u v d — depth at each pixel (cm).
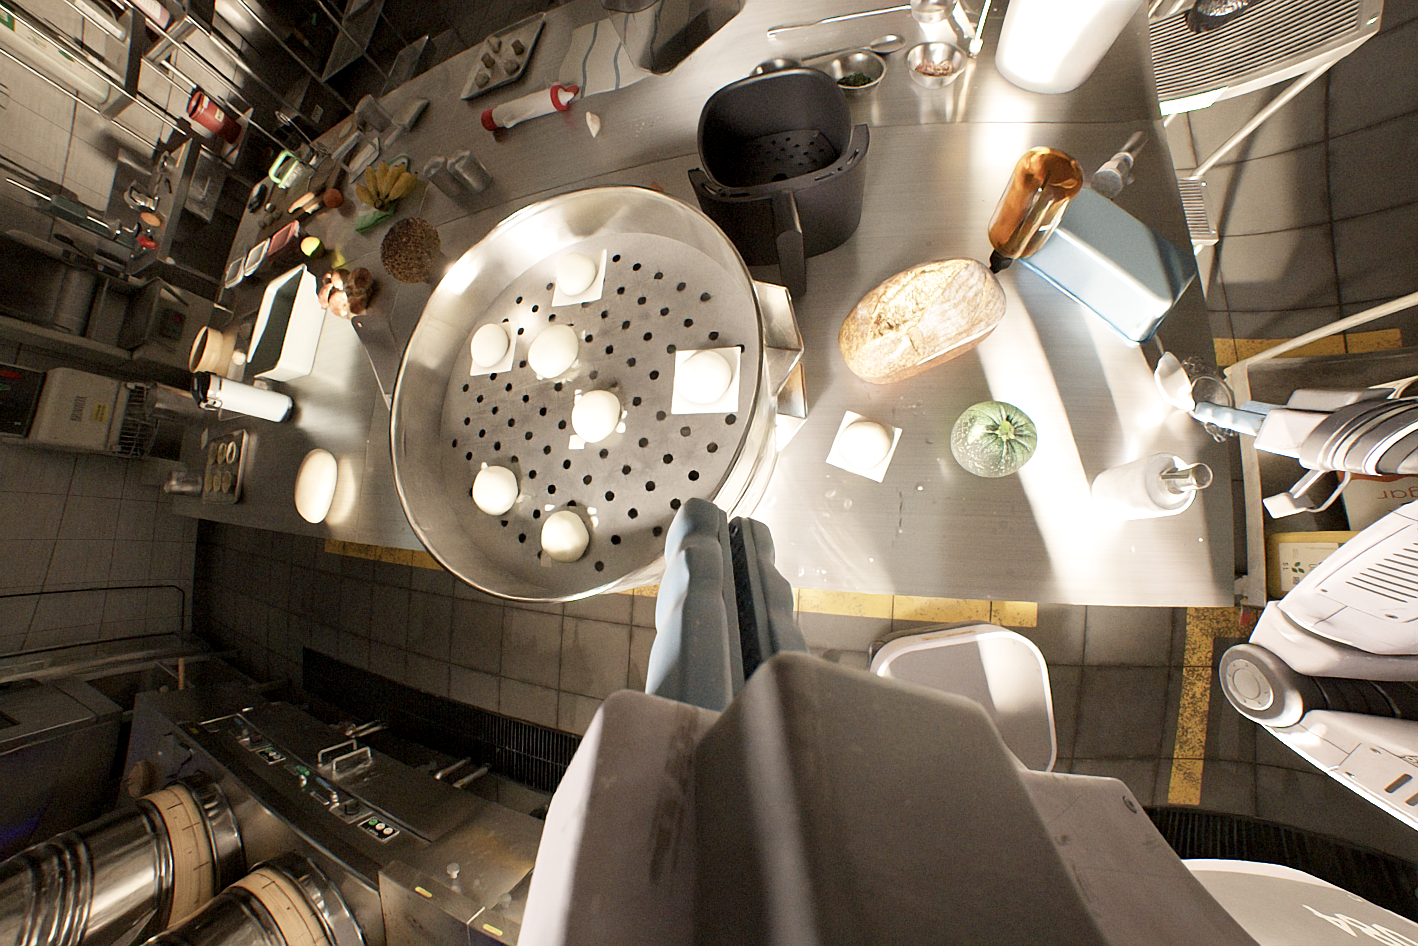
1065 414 50.2
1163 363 42.9
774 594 10.3
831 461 58.5
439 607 176.8
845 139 48.0
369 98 98.1
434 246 81.2
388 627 185.6
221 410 115.6
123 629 207.1
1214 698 94.0
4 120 178.4
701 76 73.1
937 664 98.3
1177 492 36.2
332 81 298.0
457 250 86.3
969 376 54.4
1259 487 82.2
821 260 62.0
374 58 285.3
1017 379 52.5
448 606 175.3
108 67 194.7
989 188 55.5
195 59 202.2
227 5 219.8
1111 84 50.6
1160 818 95.0
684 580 9.7
